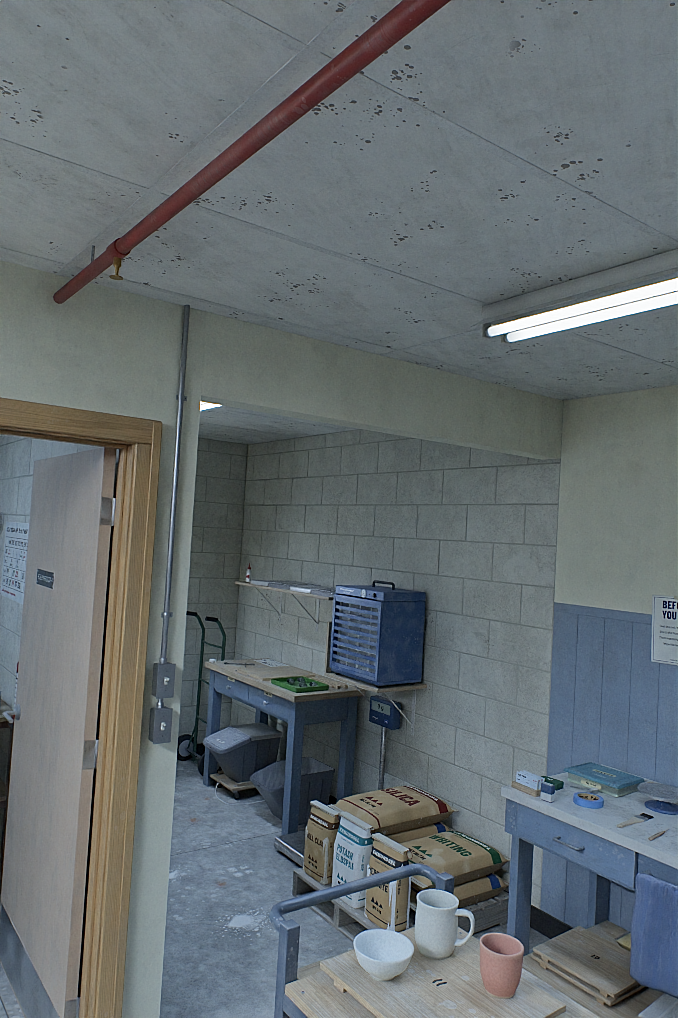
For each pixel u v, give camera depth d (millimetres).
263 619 5665
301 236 1782
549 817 2663
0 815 3699
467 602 3962
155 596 2338
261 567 5745
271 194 1571
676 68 1090
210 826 4441
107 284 2224
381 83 1167
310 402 2686
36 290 2125
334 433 5078
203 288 2209
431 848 3467
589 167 1385
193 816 4580
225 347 2483
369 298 2212
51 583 2728
